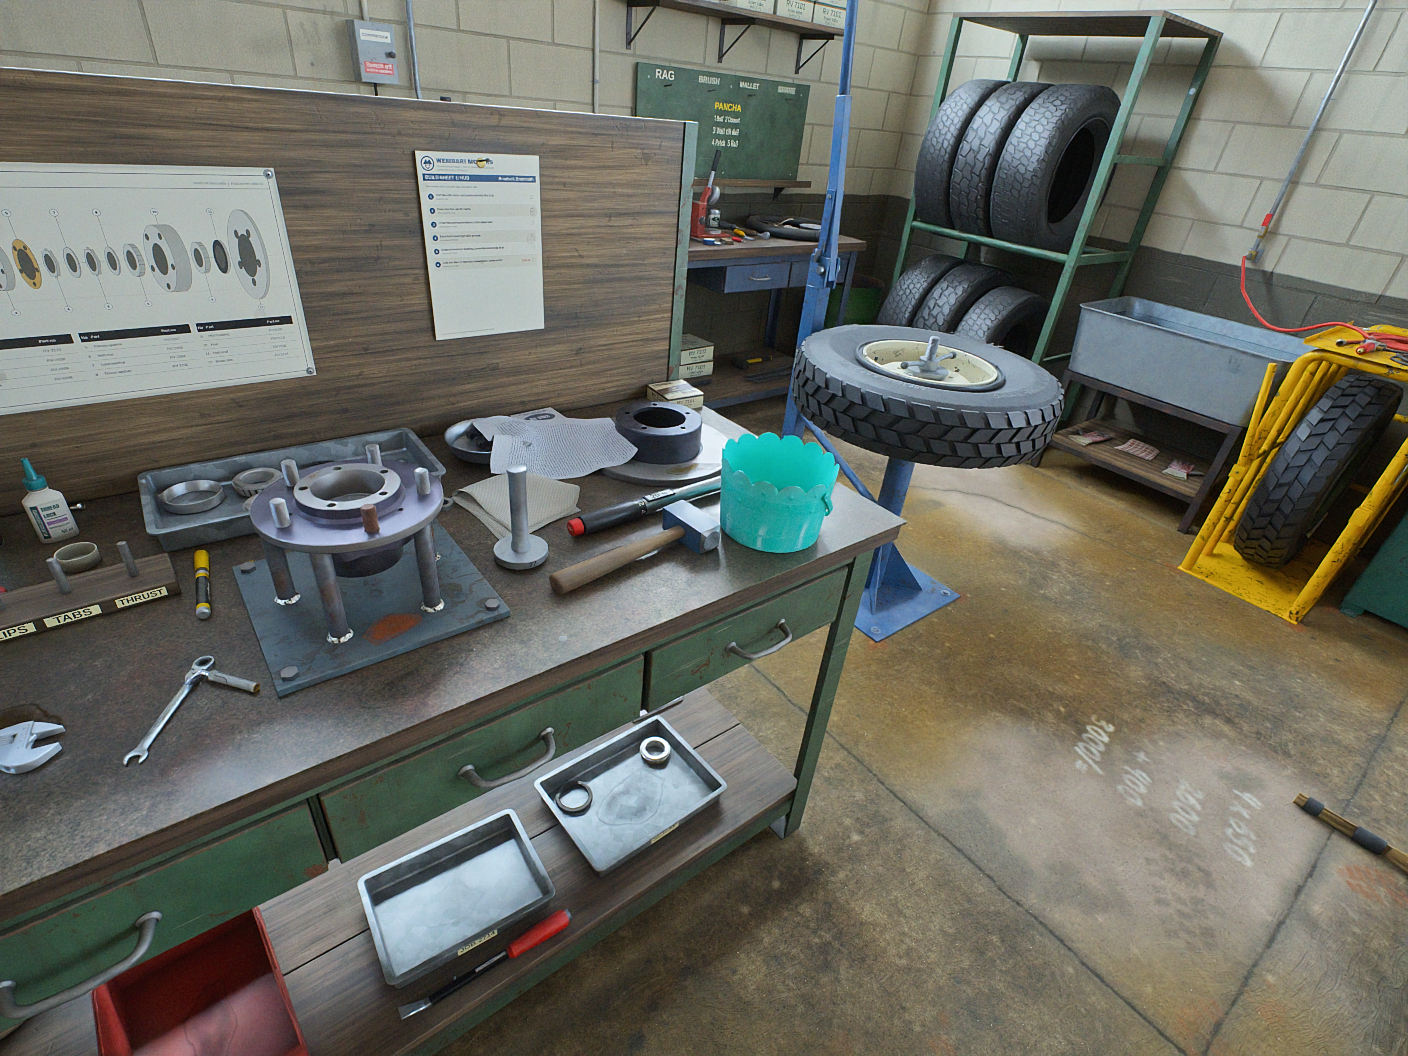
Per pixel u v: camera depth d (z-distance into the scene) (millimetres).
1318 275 2996
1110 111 3145
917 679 2174
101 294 936
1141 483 3589
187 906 706
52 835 603
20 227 860
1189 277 3362
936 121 3382
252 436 1134
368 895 1270
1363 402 2500
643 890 1357
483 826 1395
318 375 1152
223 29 2258
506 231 1223
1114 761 1961
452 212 1155
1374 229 2826
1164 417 3609
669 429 1282
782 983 1384
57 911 626
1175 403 3053
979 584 2657
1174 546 3053
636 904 1352
